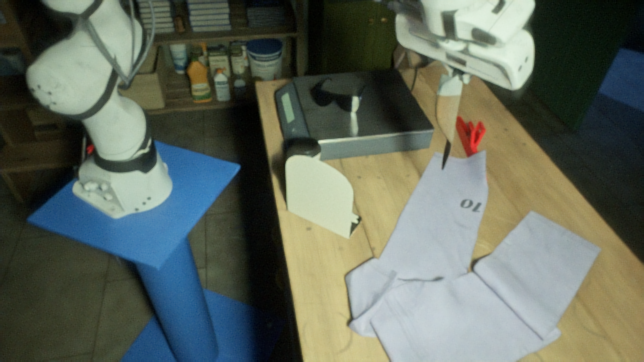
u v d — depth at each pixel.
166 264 1.156
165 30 2.332
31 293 1.806
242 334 1.680
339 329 0.795
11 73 2.463
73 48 0.762
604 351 0.776
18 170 2.021
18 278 1.855
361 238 0.945
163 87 2.566
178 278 1.215
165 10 2.267
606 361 0.763
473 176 1.070
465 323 0.803
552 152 2.512
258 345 1.650
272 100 1.314
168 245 0.948
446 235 0.951
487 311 0.823
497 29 0.525
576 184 2.327
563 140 2.593
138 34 0.859
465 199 1.030
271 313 1.759
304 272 0.880
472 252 0.922
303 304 0.829
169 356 1.615
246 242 2.011
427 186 1.059
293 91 1.246
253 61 2.684
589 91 2.482
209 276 1.877
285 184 1.059
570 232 0.965
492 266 0.867
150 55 2.737
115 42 0.811
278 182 1.064
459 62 0.645
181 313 1.314
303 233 0.952
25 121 2.276
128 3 2.578
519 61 0.574
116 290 1.821
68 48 0.759
